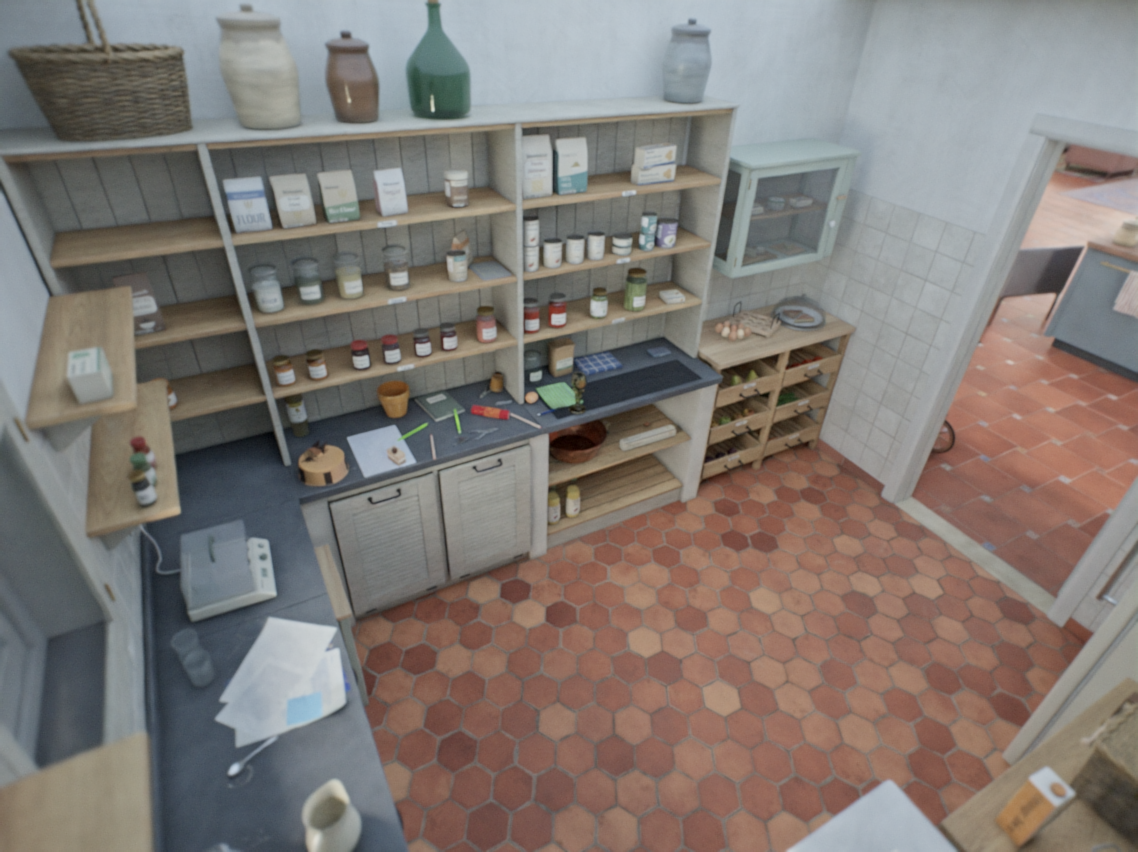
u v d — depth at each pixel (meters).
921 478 4.165
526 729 2.708
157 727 1.737
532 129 2.749
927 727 2.788
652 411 3.823
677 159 3.179
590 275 3.282
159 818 1.545
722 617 3.212
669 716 2.780
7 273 1.671
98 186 2.142
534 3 2.515
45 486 1.428
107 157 2.115
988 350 5.638
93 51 1.949
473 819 2.420
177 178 2.234
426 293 2.599
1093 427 4.722
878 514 3.872
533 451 3.064
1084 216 8.975
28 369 1.616
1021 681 2.990
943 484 4.124
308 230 2.264
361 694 2.711
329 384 2.597
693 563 3.496
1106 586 2.174
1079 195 9.822
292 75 2.059
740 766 2.618
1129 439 4.615
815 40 3.235
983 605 3.341
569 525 3.508
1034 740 2.512
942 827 1.715
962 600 3.365
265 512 2.463
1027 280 5.807
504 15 2.485
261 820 1.599
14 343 1.570
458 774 2.550
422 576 3.117
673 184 2.918
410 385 3.099
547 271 2.824
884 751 2.694
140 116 1.913
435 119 2.342
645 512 3.801
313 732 1.781
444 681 2.872
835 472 4.181
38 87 1.782
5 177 1.811
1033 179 2.889
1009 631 3.216
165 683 1.882
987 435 4.587
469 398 3.151
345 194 2.301
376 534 2.839
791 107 3.375
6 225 1.783
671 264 3.519
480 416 3.031
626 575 3.408
